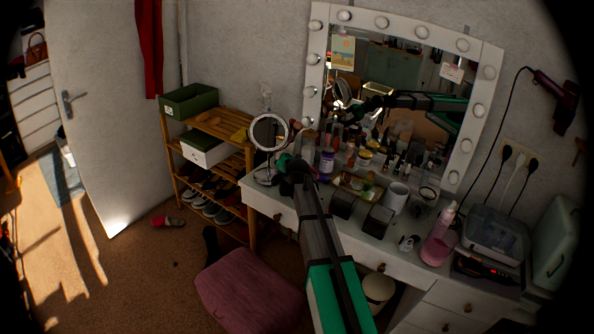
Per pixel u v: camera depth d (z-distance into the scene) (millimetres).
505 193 876
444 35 749
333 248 517
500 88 742
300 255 1685
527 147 749
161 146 1795
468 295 692
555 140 652
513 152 791
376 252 832
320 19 984
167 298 1320
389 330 1037
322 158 1153
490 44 659
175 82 1699
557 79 563
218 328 1215
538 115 674
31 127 2253
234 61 1408
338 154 1177
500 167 832
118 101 1370
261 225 1661
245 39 1300
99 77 1196
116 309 1175
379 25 821
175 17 1466
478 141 881
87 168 1311
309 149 1136
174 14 1449
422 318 859
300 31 1117
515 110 734
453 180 906
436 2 744
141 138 1619
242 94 1484
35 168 2134
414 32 808
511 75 692
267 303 940
